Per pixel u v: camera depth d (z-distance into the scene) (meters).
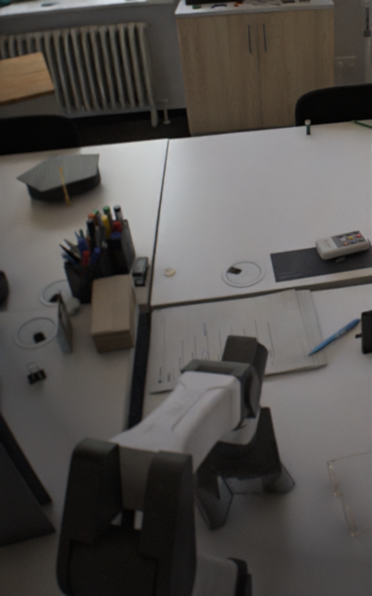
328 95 1.972
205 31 3.175
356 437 0.871
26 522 0.627
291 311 1.127
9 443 0.631
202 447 0.474
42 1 3.402
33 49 3.296
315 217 1.433
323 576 0.662
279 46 3.309
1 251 1.254
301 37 3.314
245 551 0.689
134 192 1.520
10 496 0.600
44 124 1.758
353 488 0.787
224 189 1.548
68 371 0.929
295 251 1.305
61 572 0.330
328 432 0.879
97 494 0.359
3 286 1.098
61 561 0.334
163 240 1.330
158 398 0.924
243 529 0.719
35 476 0.670
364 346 1.026
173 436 0.422
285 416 0.905
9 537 0.623
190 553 0.373
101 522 0.356
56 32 3.277
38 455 0.768
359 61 3.919
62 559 0.334
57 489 0.720
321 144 1.801
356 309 1.147
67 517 0.349
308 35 3.318
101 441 0.391
